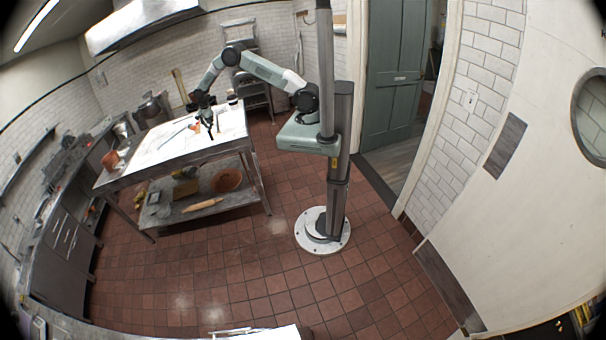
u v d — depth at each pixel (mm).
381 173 2027
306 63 2746
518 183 436
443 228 935
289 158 2340
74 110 1375
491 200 587
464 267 760
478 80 573
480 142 665
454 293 822
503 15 293
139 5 1074
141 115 2240
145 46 1955
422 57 1690
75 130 1426
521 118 377
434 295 986
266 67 709
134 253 1335
